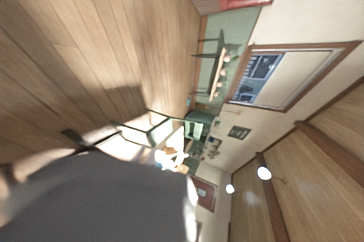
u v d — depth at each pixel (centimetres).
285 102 189.9
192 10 132.3
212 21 155.7
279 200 182.8
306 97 169.3
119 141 104.2
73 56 54.7
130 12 70.8
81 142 70.5
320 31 122.2
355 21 109.2
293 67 156.4
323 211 120.9
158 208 5.4
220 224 309.6
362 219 93.4
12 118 45.3
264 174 191.5
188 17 130.3
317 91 158.7
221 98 235.3
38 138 54.3
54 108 55.5
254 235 205.7
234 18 144.2
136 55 86.4
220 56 159.8
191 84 227.7
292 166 184.7
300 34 129.7
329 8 110.4
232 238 273.0
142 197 5.6
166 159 58.4
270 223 181.9
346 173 115.0
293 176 175.2
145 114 125.0
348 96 143.3
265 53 161.3
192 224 457.8
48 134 57.1
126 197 5.2
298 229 137.8
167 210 5.5
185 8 119.1
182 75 173.8
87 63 60.8
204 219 318.2
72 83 58.1
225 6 130.7
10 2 36.4
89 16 54.5
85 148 73.7
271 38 142.2
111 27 64.5
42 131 54.6
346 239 97.4
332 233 107.4
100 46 63.2
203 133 270.6
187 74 190.0
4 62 39.3
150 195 5.9
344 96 148.2
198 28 163.5
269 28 137.0
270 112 210.1
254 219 223.2
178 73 159.4
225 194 386.0
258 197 238.7
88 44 58.1
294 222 145.8
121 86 84.6
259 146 284.6
